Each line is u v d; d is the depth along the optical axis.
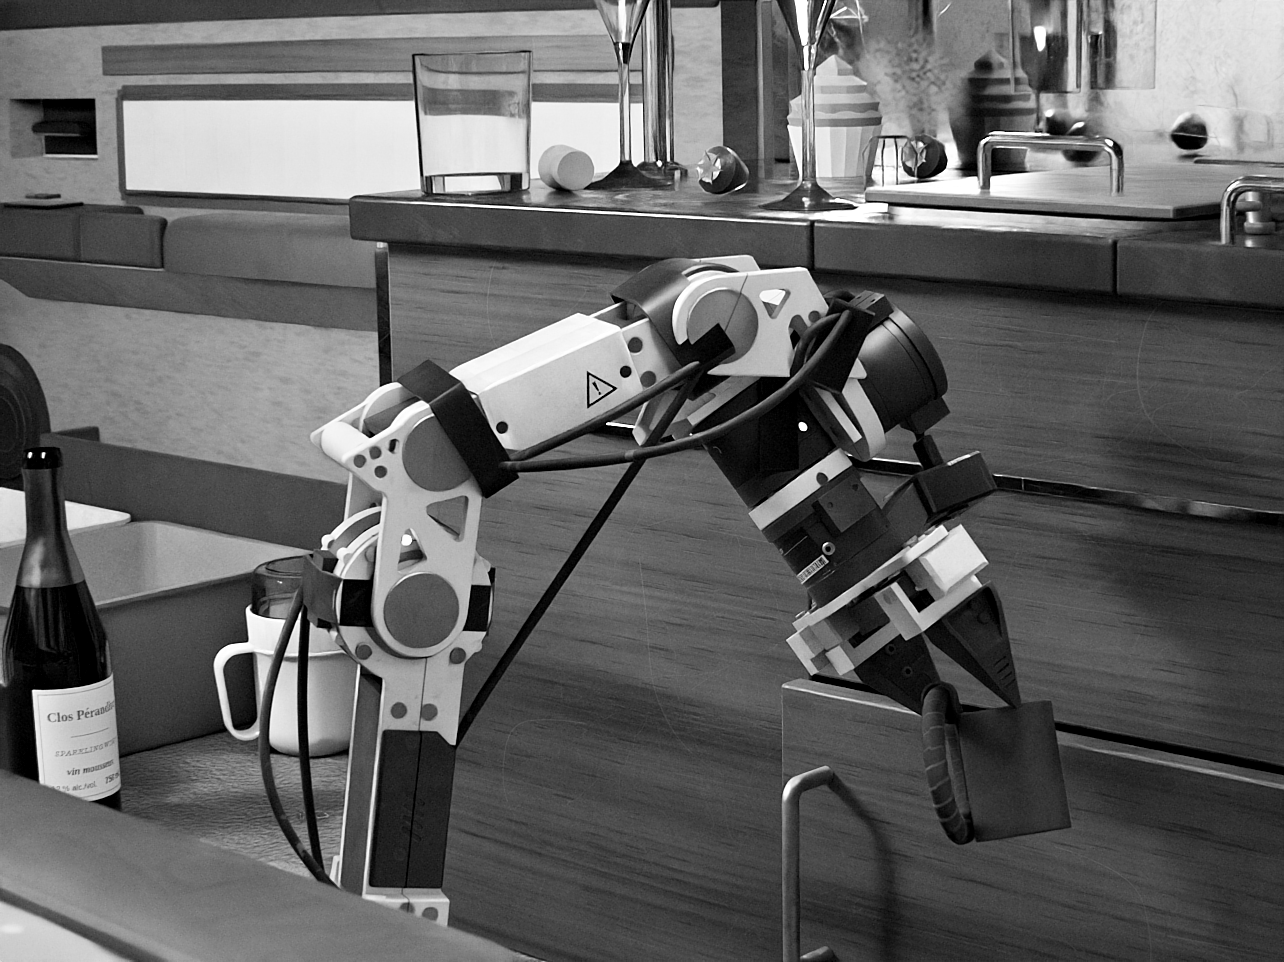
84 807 0.822
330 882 1.258
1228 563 1.325
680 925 1.638
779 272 1.277
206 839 1.998
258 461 2.527
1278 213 1.336
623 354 1.265
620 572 1.627
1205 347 1.316
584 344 1.258
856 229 1.434
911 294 1.440
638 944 1.667
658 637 1.613
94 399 2.705
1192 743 1.356
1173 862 1.352
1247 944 1.326
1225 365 1.309
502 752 1.728
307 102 2.393
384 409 1.289
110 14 2.584
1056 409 1.385
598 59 2.135
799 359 1.280
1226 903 1.332
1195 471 1.331
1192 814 1.339
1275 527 1.303
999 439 1.414
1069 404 1.379
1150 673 1.368
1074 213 1.397
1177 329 1.326
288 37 2.406
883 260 1.425
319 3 2.362
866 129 1.782
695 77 2.072
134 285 2.547
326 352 2.432
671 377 1.260
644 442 1.344
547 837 1.710
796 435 1.308
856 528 1.308
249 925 0.712
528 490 1.673
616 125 2.129
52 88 2.680
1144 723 1.375
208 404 2.569
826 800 1.513
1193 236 1.327
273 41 2.416
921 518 1.339
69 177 2.680
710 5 2.044
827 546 1.304
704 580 1.580
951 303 1.423
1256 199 1.330
